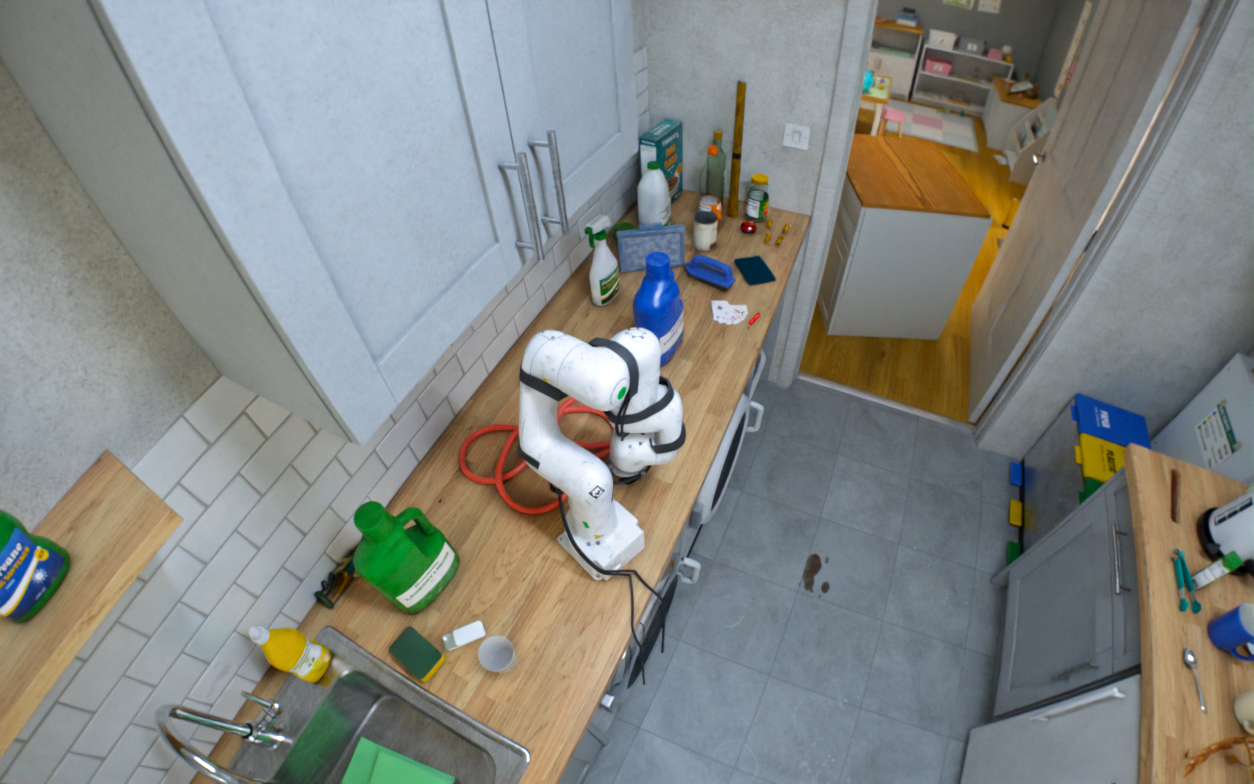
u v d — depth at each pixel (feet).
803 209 5.935
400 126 1.673
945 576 6.021
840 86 4.660
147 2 0.827
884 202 6.848
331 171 1.495
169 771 2.407
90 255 1.621
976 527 6.382
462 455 4.061
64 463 1.713
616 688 4.036
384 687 3.302
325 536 3.324
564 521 3.085
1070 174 5.354
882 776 4.690
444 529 3.714
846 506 6.800
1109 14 4.498
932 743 4.820
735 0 4.513
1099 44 4.764
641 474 3.377
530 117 2.269
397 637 3.216
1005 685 4.539
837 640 5.705
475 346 4.318
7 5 0.870
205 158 1.102
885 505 6.748
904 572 6.129
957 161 12.970
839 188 5.661
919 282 7.729
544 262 4.887
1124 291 4.586
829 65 4.602
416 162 1.804
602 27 2.556
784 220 5.899
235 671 2.802
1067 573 4.255
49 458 1.650
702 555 6.557
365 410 1.945
